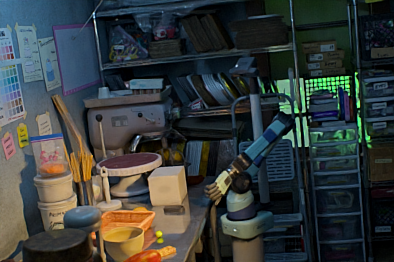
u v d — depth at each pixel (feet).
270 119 14.248
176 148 13.104
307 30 13.898
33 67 9.816
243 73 9.706
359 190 12.908
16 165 8.972
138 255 6.836
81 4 12.324
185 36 14.212
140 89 11.559
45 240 5.921
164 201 9.551
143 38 13.124
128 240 7.215
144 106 11.390
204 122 13.476
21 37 9.472
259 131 10.052
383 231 12.923
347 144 12.711
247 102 13.320
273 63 14.173
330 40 12.904
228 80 13.195
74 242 5.801
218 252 10.983
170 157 11.958
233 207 9.738
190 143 12.924
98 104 11.365
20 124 9.196
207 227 13.439
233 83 14.266
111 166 10.259
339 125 12.668
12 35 9.190
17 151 9.040
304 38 13.946
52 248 5.678
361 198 12.931
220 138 13.028
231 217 9.816
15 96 9.114
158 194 9.542
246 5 13.790
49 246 5.739
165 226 8.572
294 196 14.606
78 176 9.417
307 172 13.726
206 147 12.880
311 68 12.832
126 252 7.257
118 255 7.279
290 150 12.217
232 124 12.455
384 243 14.455
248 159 9.074
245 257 9.874
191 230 8.286
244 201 9.691
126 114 11.474
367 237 13.045
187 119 13.763
